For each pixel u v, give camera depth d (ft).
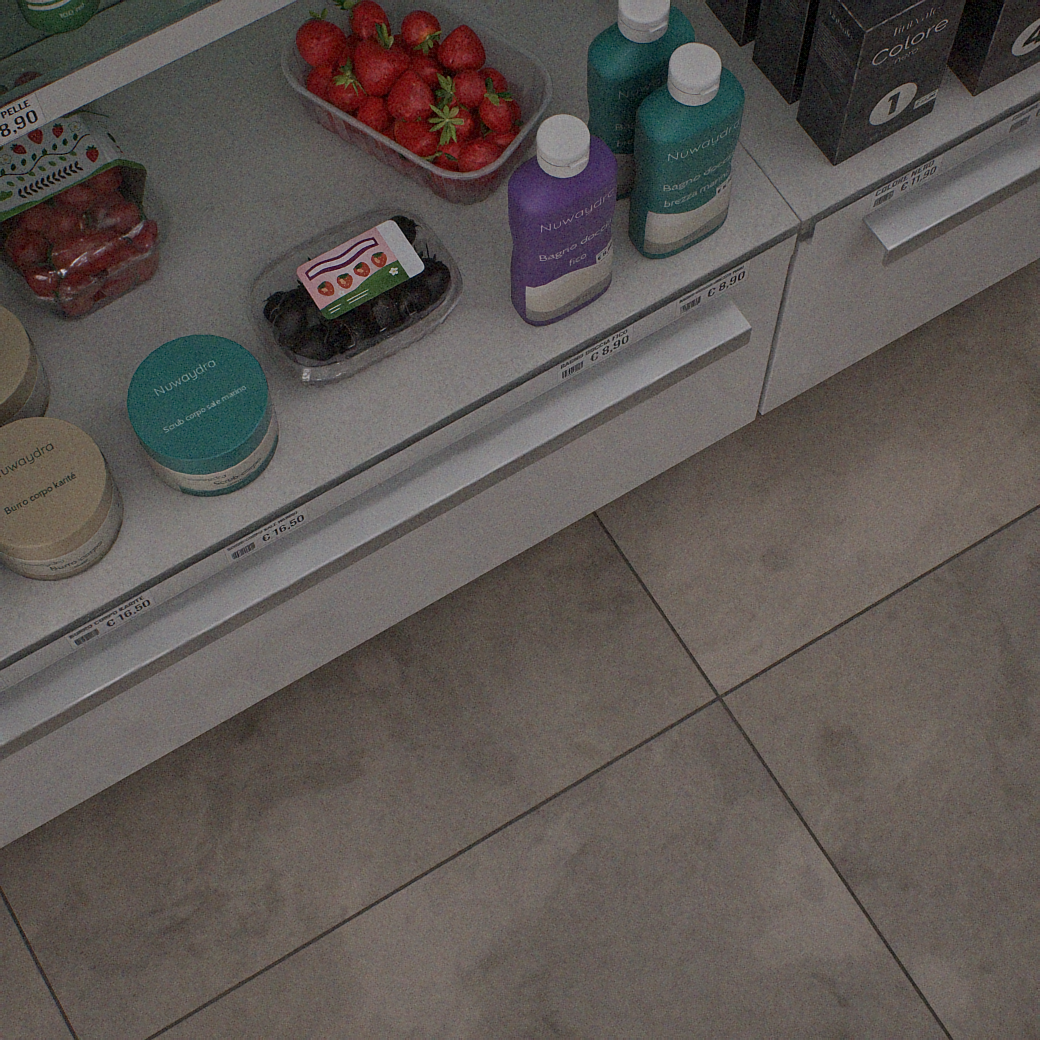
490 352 4.535
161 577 4.353
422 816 5.522
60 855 5.489
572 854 5.476
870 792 5.536
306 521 4.478
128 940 5.396
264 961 5.370
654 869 5.458
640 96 4.322
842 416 5.991
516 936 5.390
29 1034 5.300
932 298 5.597
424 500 4.557
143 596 4.335
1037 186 5.321
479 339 4.548
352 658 5.705
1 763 4.711
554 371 4.544
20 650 4.270
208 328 4.566
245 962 5.369
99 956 5.380
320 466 4.427
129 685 4.449
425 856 5.478
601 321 4.563
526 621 5.744
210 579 4.486
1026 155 4.904
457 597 5.775
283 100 4.808
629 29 4.163
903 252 4.858
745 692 5.653
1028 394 6.013
